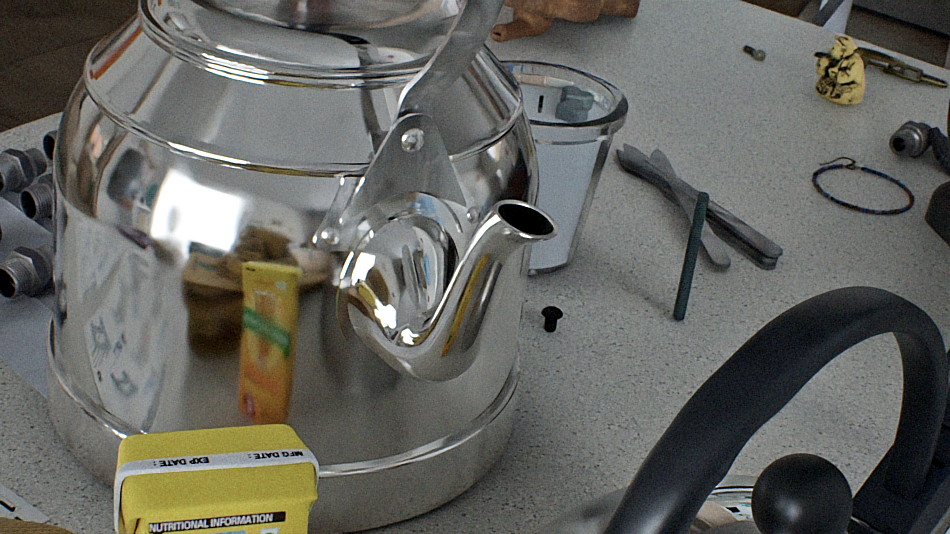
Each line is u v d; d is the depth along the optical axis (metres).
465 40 0.530
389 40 0.575
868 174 1.011
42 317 0.741
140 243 0.570
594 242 0.878
